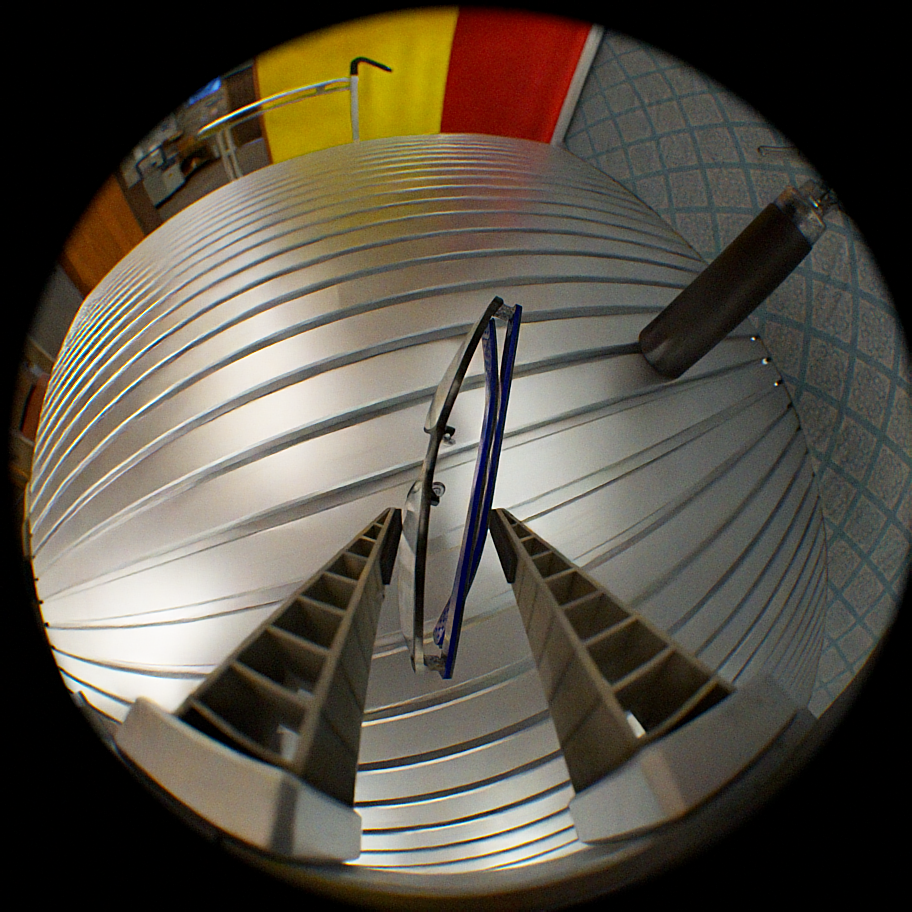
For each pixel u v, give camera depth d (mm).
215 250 177
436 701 119
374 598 59
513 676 124
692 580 147
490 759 105
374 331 164
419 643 70
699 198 224
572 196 268
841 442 154
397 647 123
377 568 64
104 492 103
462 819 89
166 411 131
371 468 142
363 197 215
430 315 172
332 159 256
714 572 151
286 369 150
